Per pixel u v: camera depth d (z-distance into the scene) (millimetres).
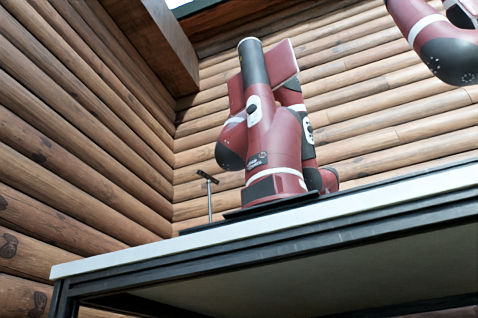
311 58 2695
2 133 1257
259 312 1368
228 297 1075
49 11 1705
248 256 621
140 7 2312
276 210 654
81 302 782
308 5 3099
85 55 1916
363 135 2169
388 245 759
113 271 721
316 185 1219
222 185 2365
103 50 2098
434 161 1916
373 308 1530
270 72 980
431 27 840
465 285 1269
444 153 1920
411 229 544
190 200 2414
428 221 533
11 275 1165
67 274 754
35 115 1427
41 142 1413
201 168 2510
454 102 2056
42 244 1294
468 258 925
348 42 2654
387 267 928
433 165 1894
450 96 2080
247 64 984
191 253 671
